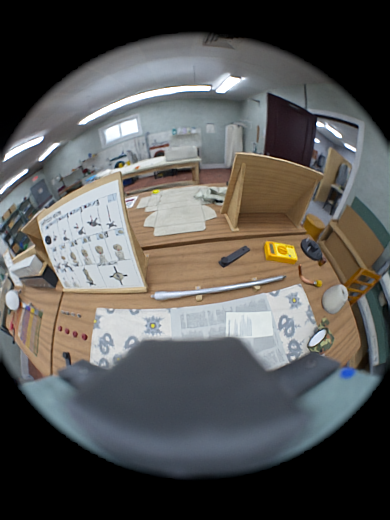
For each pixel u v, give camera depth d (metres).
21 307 0.238
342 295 0.241
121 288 0.364
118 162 2.963
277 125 0.963
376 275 0.245
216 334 0.289
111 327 0.297
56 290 0.363
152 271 0.422
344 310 0.248
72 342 0.240
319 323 0.255
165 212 0.645
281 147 1.221
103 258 0.318
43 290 0.354
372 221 0.466
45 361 0.140
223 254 0.453
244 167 0.336
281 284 0.362
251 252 0.452
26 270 0.240
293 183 0.392
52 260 0.298
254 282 0.349
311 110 0.548
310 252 0.419
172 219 0.599
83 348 0.237
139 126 2.610
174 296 0.339
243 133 2.925
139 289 0.359
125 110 1.955
